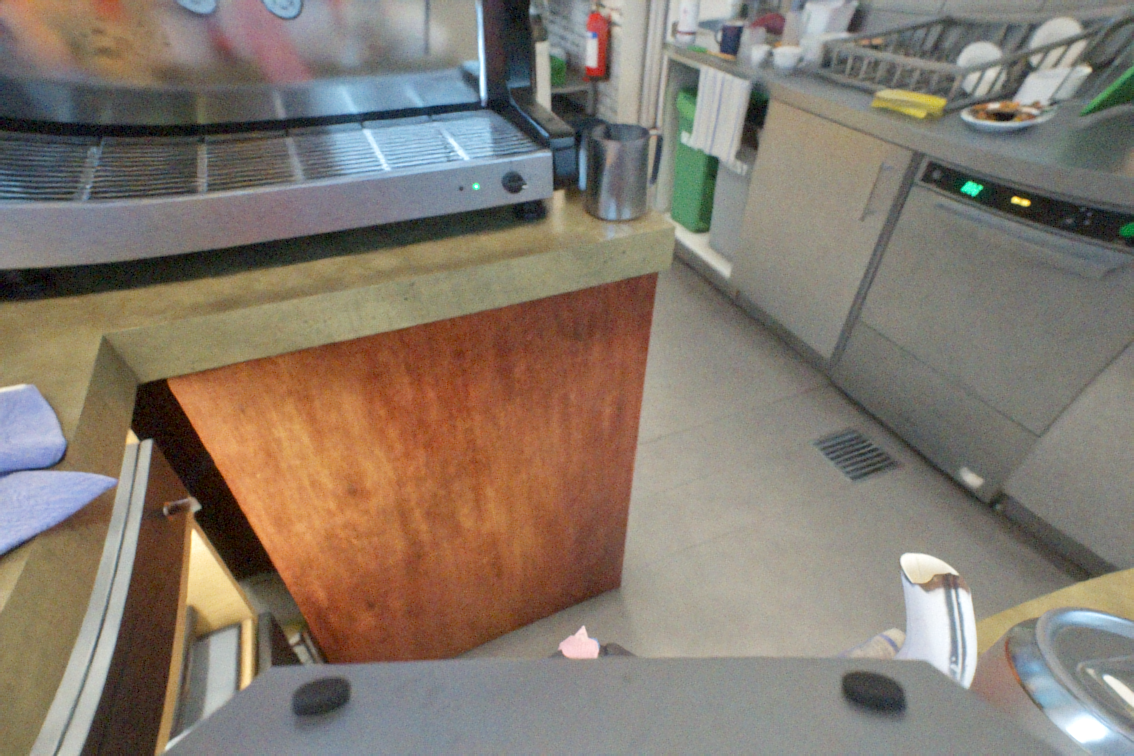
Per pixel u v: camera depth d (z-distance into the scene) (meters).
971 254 1.548
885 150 1.661
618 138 0.886
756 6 2.771
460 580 1.209
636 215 0.882
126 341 0.662
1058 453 1.473
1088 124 1.495
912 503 1.738
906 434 1.881
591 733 0.059
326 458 0.874
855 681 0.066
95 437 0.566
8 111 0.756
